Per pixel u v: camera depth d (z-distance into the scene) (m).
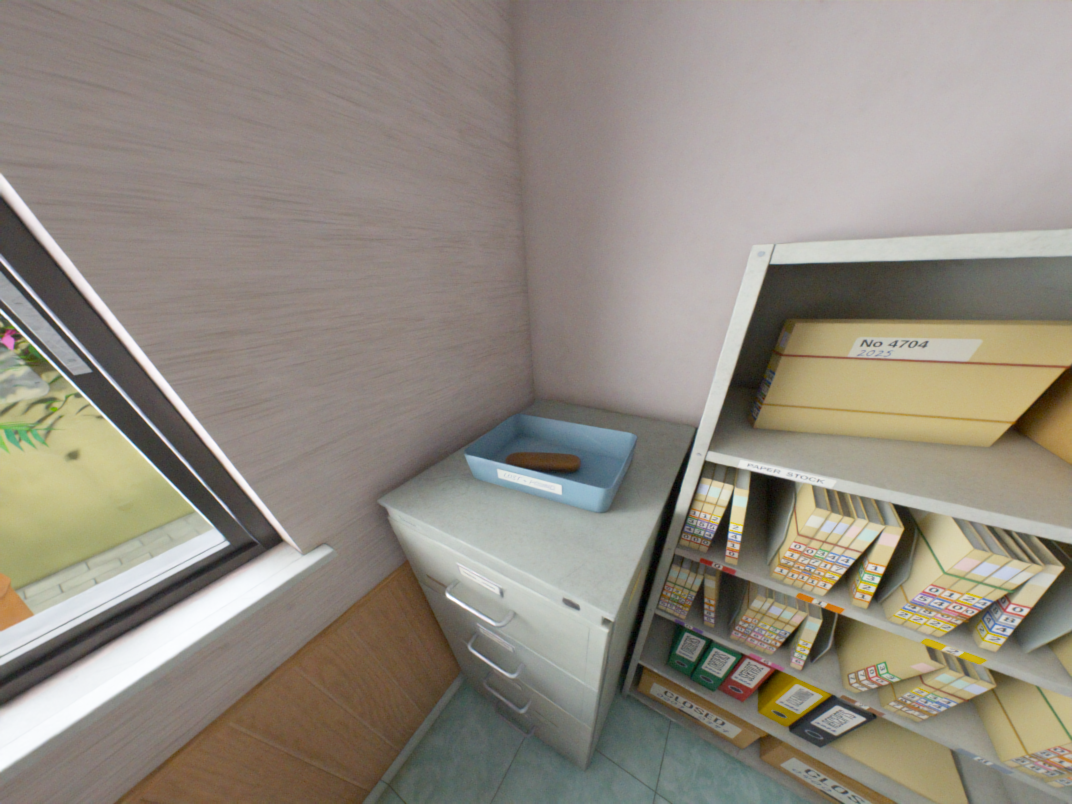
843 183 0.535
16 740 0.356
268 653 0.578
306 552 0.585
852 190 0.535
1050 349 0.411
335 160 0.461
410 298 0.621
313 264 0.473
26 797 0.379
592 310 0.865
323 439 0.555
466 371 0.807
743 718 0.861
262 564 0.564
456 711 1.171
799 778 0.925
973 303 0.520
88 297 0.352
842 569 0.508
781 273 0.618
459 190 0.646
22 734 0.361
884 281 0.557
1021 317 0.504
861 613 0.523
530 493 0.629
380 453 0.660
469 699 1.203
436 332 0.695
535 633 0.581
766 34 0.497
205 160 0.360
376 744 0.902
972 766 0.760
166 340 0.373
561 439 0.794
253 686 0.571
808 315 0.631
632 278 0.774
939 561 0.448
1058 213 0.453
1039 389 0.437
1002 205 0.472
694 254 0.688
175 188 0.348
